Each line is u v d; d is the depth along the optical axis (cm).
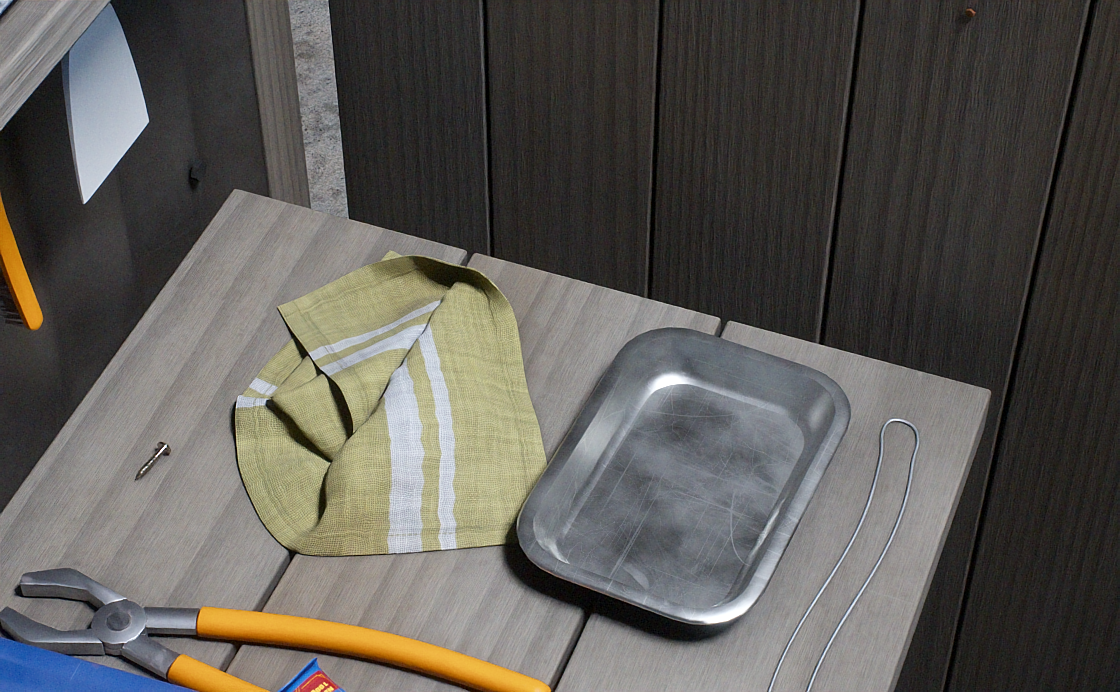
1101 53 101.3
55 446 111.3
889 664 102.1
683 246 124.9
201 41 122.3
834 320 122.1
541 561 103.5
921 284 116.7
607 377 111.3
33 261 108.8
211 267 119.9
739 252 122.7
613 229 127.2
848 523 107.7
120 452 111.0
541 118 124.6
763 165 117.4
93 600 104.0
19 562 106.4
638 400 112.8
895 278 117.5
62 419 115.8
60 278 114.6
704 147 119.0
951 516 110.0
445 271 118.3
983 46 104.7
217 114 126.3
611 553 106.3
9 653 95.5
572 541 106.8
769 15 110.6
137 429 112.1
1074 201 107.6
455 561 106.3
